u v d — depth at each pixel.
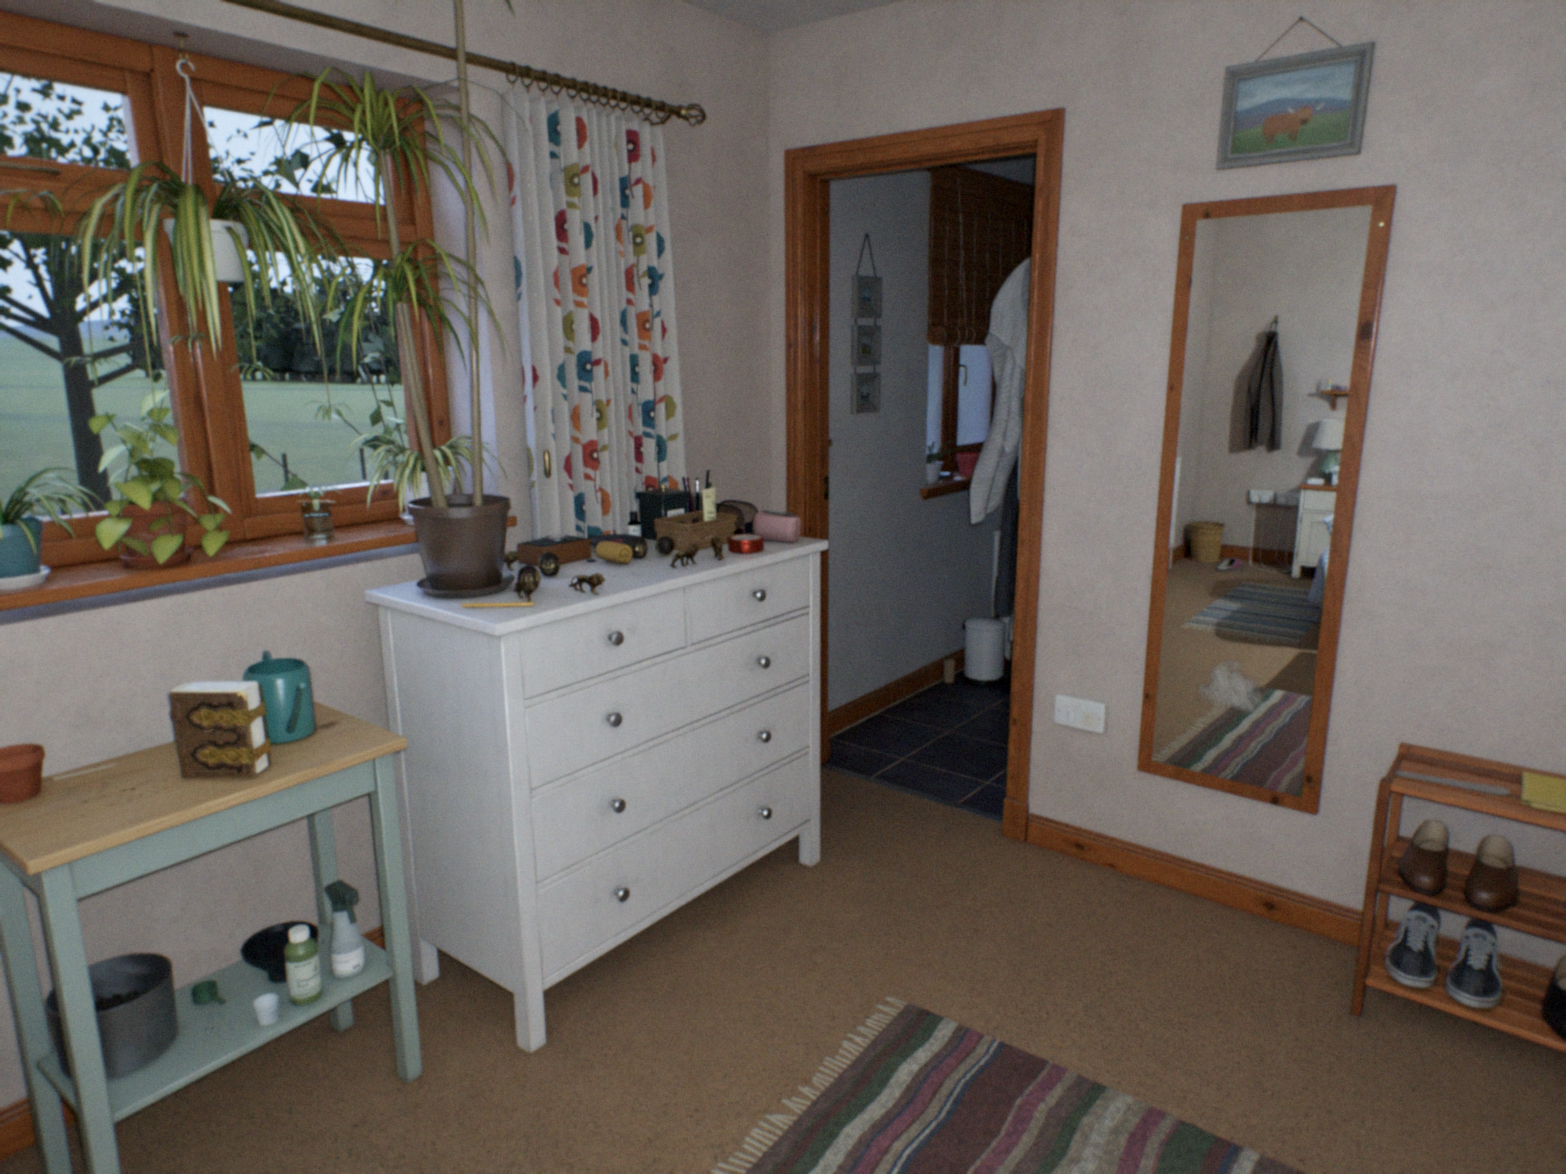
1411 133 2.208
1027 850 3.043
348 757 1.872
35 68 1.920
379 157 1.996
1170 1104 2.037
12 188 1.901
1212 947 2.559
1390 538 2.367
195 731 1.762
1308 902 2.617
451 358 2.620
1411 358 2.280
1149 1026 2.265
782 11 2.944
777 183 3.231
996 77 2.738
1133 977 2.438
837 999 2.356
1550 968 2.328
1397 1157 1.913
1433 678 2.367
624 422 2.791
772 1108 2.025
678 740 2.422
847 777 3.557
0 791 1.682
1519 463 2.197
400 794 2.321
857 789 3.461
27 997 1.777
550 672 2.083
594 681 2.181
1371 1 2.211
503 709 2.011
